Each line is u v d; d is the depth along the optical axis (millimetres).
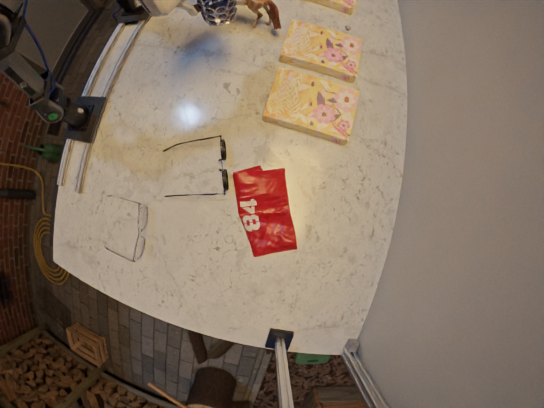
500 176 188
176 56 495
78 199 472
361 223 472
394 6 515
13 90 806
